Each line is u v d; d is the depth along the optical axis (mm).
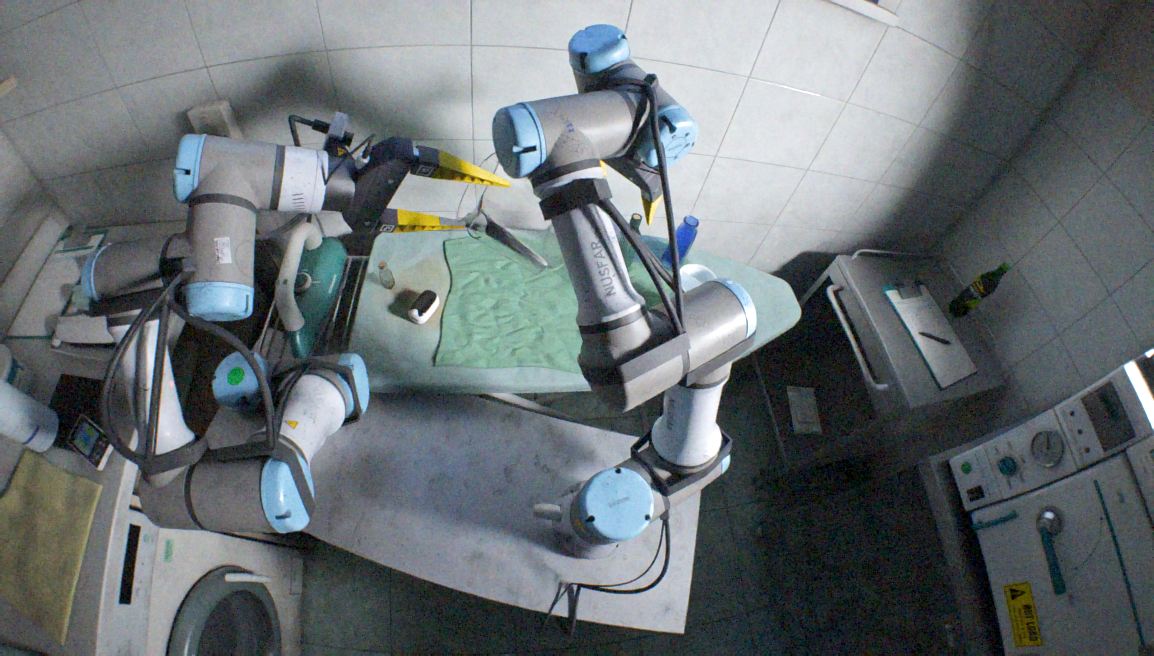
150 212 717
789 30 612
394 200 844
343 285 766
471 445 664
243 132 635
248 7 458
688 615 1164
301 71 573
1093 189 615
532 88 682
